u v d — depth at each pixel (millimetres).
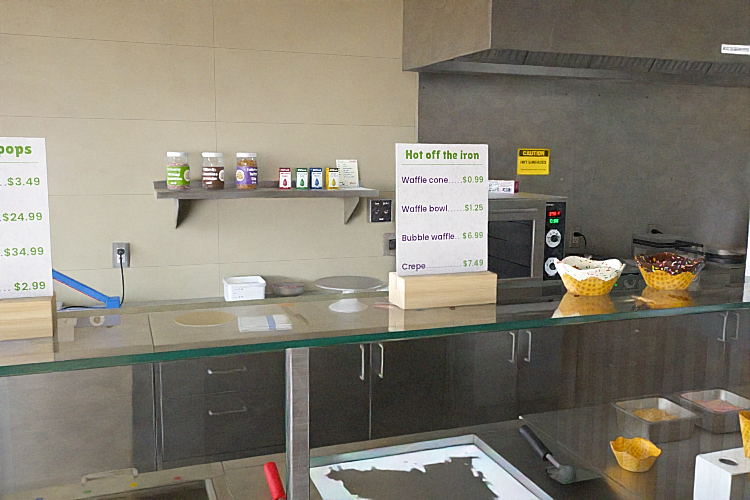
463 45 2896
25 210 841
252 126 3309
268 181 3359
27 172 838
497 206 3074
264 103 3313
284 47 3310
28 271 847
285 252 3448
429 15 3195
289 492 873
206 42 3186
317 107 3404
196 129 3223
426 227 1025
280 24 3289
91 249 3138
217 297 3343
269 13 3265
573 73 3738
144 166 3167
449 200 1034
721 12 3051
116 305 2768
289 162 3394
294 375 848
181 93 3179
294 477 866
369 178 3547
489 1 2684
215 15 3184
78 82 3028
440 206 1030
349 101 3456
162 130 3172
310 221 3471
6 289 840
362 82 3465
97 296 2762
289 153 3388
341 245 3545
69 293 3132
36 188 843
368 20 3433
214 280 3346
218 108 3244
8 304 816
